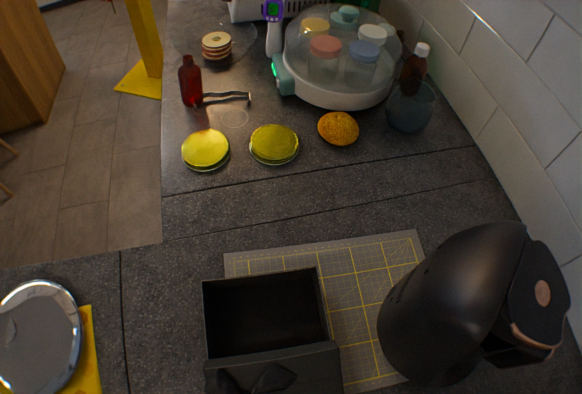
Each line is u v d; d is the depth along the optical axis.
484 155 0.607
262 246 0.483
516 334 0.211
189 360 0.390
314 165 0.566
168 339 0.401
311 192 0.537
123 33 2.319
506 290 0.225
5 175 1.553
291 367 0.337
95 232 1.424
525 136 0.491
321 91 0.589
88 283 0.430
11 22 1.335
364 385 0.384
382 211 0.526
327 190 0.541
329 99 0.599
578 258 0.411
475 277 0.244
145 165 1.643
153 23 1.718
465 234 0.291
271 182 0.543
